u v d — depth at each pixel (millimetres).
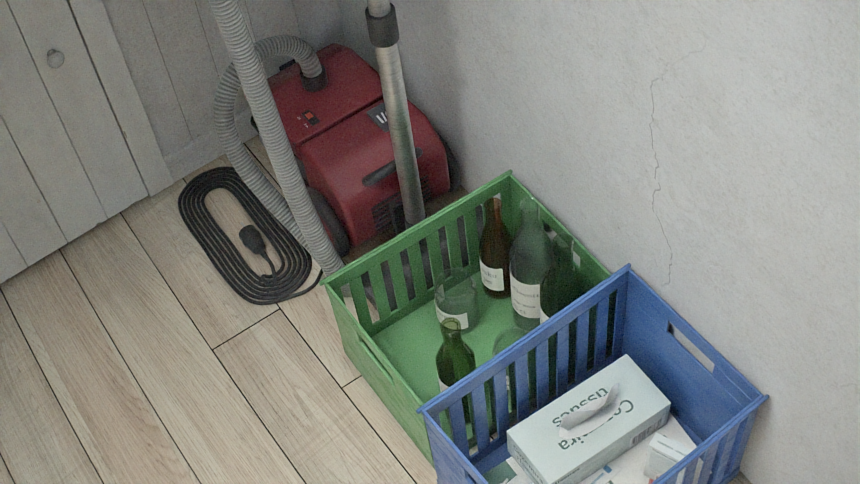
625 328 1755
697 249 1470
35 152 1943
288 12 2113
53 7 1771
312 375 1903
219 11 1397
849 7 967
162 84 2043
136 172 2126
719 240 1407
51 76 1859
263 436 1838
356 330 1714
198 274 2061
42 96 1874
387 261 1991
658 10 1254
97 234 2149
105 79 1937
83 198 2084
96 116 1978
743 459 1670
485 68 1752
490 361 1567
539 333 1588
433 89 1988
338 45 2133
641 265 1642
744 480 1690
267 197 1979
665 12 1244
